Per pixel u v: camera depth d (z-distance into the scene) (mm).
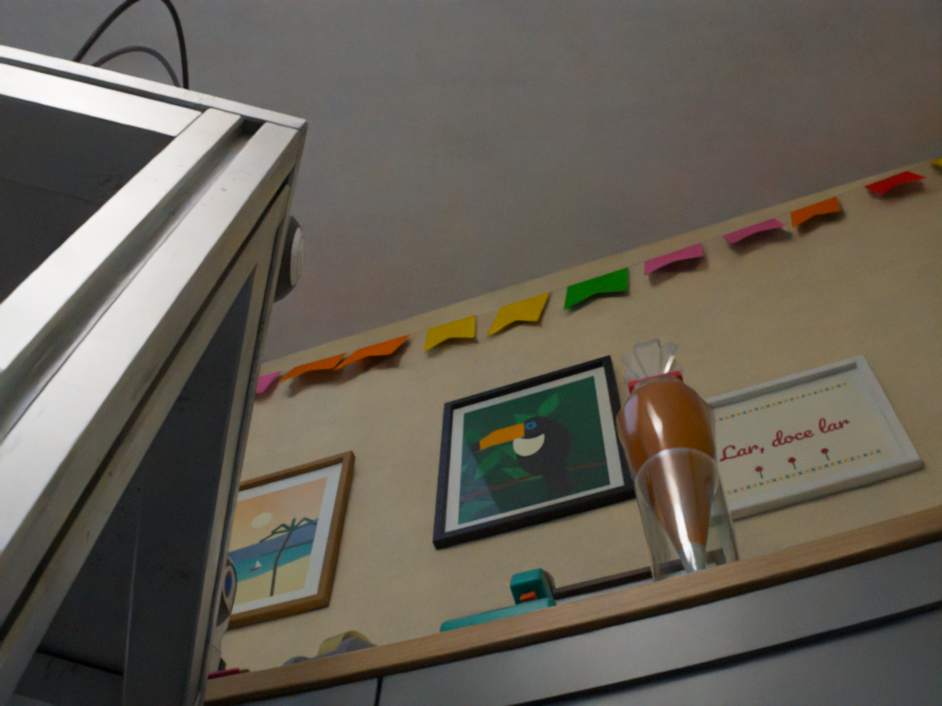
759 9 1856
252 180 330
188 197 322
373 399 1940
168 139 354
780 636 508
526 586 767
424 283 2185
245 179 329
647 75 1935
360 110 2004
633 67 1929
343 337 2262
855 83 1912
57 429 192
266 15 1919
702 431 731
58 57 1979
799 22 1862
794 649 503
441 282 2181
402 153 2044
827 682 476
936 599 487
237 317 388
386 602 1376
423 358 2020
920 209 1800
